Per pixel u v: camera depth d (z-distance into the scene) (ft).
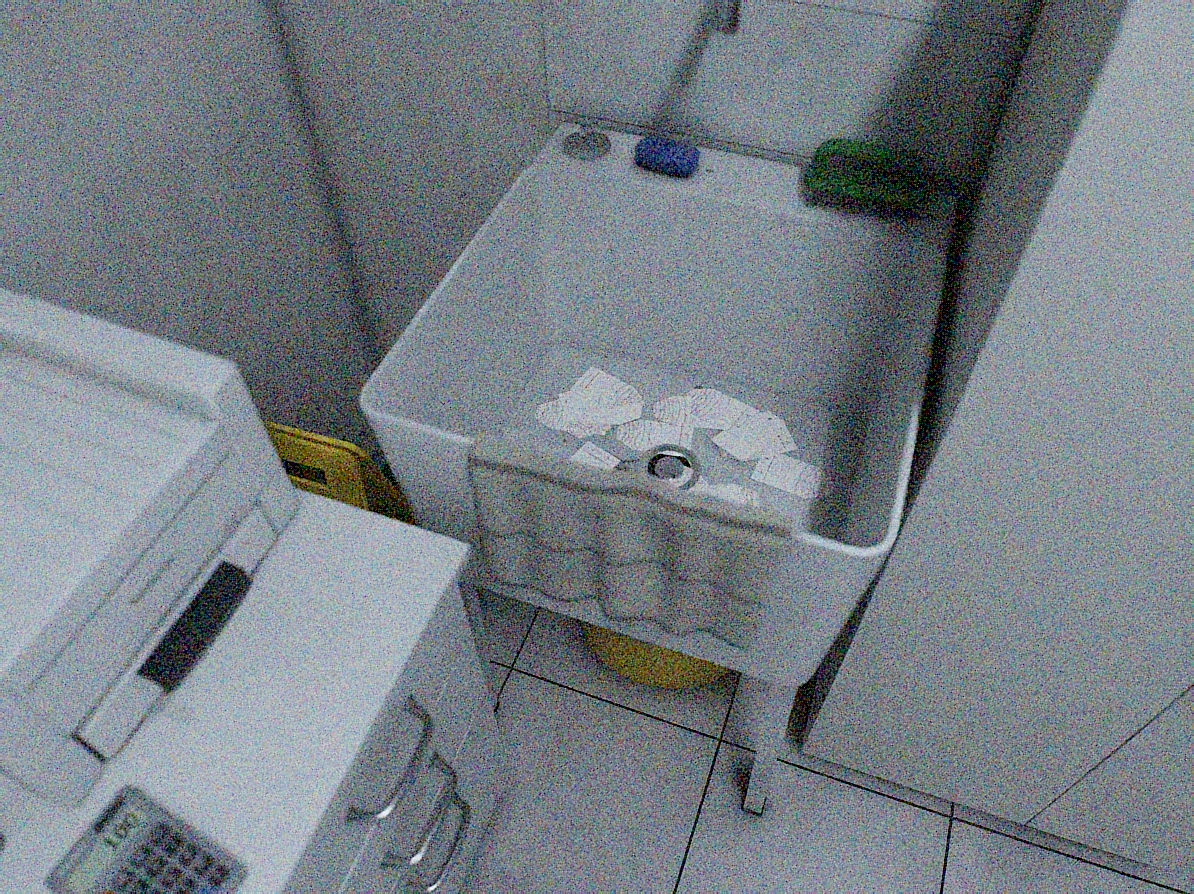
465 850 4.422
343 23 4.202
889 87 3.488
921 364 3.079
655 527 2.835
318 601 2.969
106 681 2.473
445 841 4.037
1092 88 1.849
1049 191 2.046
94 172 3.529
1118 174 1.951
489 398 4.034
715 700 5.265
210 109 4.043
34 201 3.303
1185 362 2.237
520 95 4.162
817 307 3.915
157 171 3.845
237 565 2.890
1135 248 2.064
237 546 2.860
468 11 3.925
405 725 3.160
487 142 4.437
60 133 3.328
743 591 2.842
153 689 2.659
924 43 3.313
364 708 2.725
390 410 3.220
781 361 4.205
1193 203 1.935
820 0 3.333
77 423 2.620
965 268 3.347
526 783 4.971
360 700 2.742
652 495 2.713
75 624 2.301
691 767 5.012
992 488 2.827
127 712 2.575
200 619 2.672
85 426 2.612
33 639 2.179
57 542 2.346
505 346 4.071
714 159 3.904
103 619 2.394
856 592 2.805
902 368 3.603
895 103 3.527
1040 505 2.805
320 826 2.533
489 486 2.908
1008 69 3.271
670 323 4.285
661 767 5.015
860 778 4.949
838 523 3.883
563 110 4.110
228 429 2.673
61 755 2.381
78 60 3.312
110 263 3.737
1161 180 1.924
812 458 4.118
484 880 4.645
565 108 4.098
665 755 5.059
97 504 2.425
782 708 3.756
